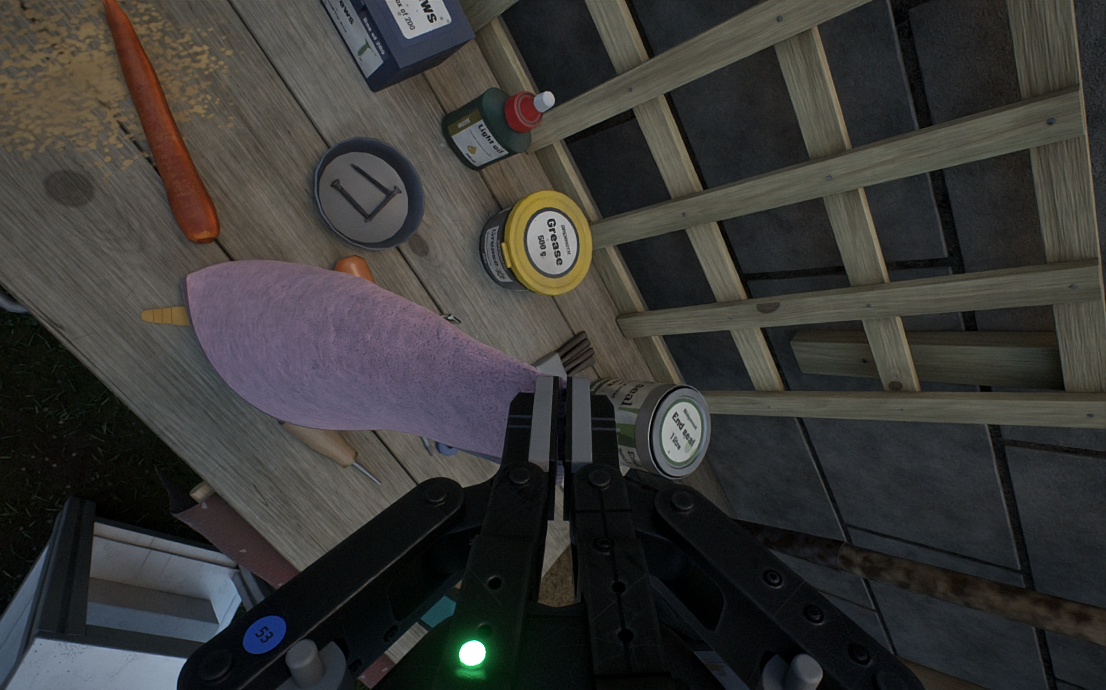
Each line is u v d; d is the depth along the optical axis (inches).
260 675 3.75
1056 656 29.68
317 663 3.90
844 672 3.83
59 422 38.99
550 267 22.55
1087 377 18.39
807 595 4.29
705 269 24.15
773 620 4.12
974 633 32.82
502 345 24.67
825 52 18.77
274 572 21.45
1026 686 32.81
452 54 21.43
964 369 21.61
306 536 19.93
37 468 38.39
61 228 15.71
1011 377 20.61
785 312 22.69
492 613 3.90
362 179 20.64
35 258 15.40
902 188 19.91
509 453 5.72
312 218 19.72
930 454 26.60
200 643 26.02
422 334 8.96
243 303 14.23
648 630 3.83
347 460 19.99
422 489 5.05
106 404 40.52
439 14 19.46
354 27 19.13
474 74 23.42
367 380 10.33
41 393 38.38
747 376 31.42
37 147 15.35
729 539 4.70
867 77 18.44
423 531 4.68
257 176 18.63
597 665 3.63
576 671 3.83
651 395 24.25
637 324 27.93
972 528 27.82
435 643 3.97
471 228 23.56
